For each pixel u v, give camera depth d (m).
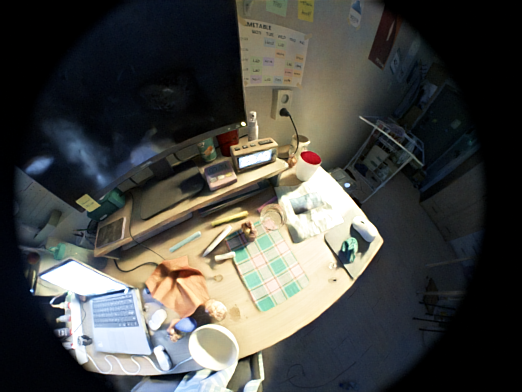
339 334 0.519
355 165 1.499
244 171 0.339
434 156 1.073
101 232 0.227
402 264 0.709
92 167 0.131
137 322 0.172
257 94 0.328
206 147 0.314
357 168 1.502
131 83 0.096
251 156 0.303
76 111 0.062
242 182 0.318
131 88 0.101
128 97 0.108
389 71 0.332
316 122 0.554
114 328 0.139
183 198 0.282
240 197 0.381
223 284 0.273
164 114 0.166
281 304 0.240
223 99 0.202
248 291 0.262
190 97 0.169
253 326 0.211
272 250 0.319
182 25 0.068
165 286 0.251
